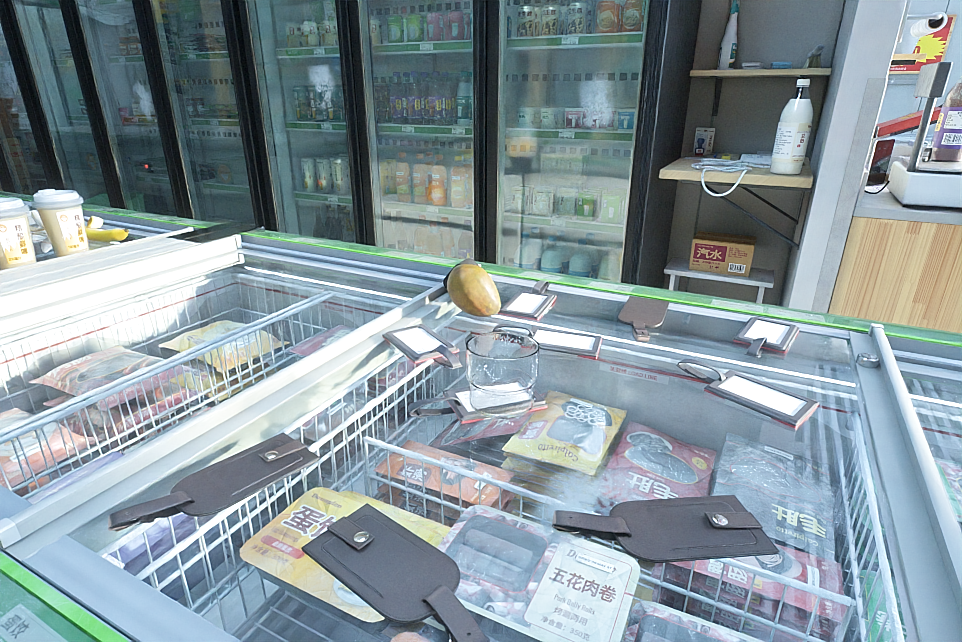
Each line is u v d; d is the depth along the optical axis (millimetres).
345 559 422
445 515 831
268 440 568
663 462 898
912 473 521
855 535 695
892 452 553
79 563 423
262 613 720
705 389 661
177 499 475
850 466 862
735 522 455
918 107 4615
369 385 1041
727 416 927
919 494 494
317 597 589
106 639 360
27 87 3308
